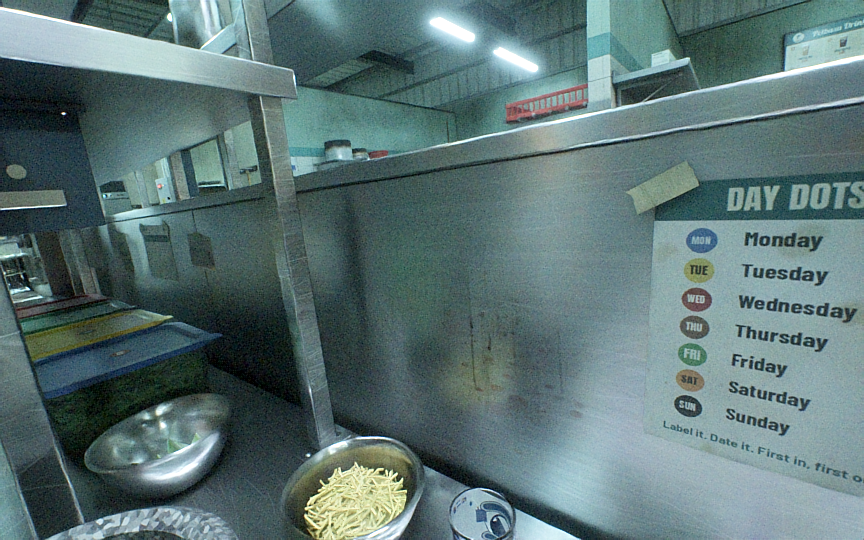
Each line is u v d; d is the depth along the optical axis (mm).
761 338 211
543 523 316
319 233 447
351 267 423
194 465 387
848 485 201
